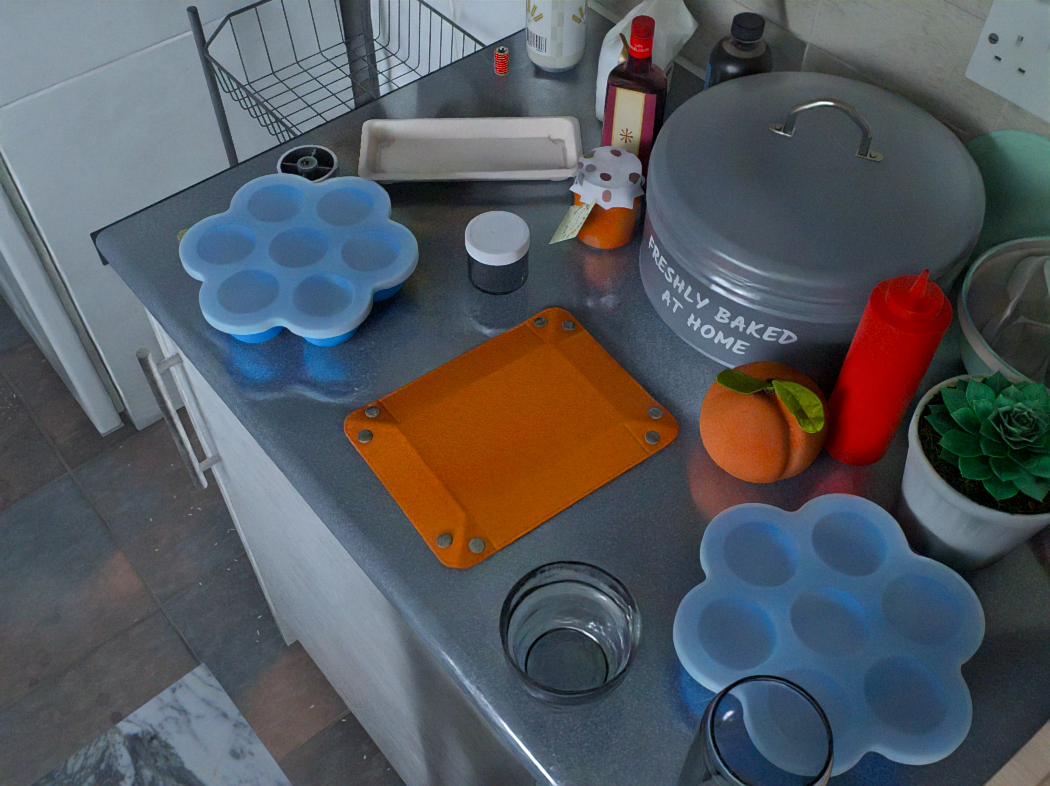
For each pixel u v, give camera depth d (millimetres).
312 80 1668
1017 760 635
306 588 1192
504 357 868
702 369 869
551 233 971
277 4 1537
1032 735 678
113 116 1474
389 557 757
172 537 1803
